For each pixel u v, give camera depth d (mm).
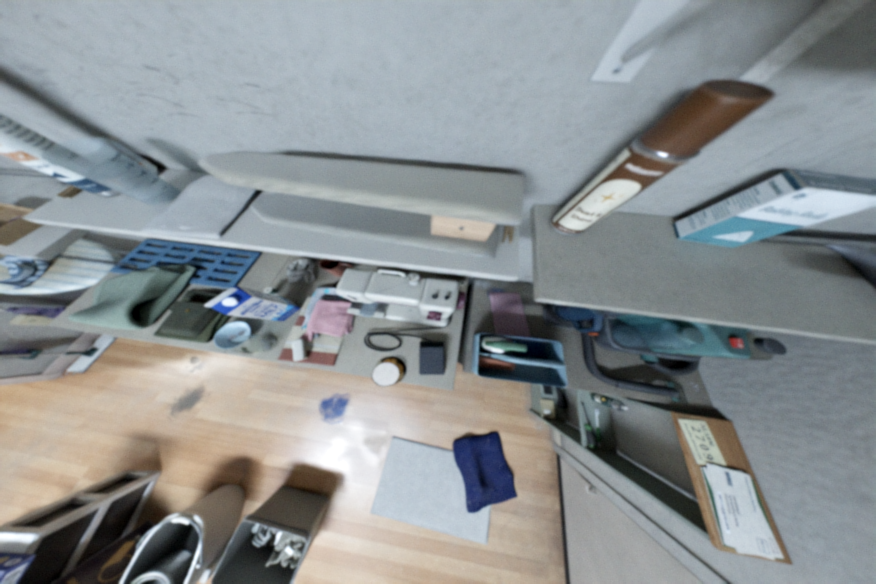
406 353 676
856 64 171
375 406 1333
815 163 249
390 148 311
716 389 623
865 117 202
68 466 1184
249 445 1233
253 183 258
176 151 381
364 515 1089
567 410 1195
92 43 233
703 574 565
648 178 219
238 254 875
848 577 396
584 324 719
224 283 790
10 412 1313
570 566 968
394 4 174
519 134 264
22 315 1235
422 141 293
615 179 235
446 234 304
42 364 1352
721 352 476
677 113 176
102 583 846
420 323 699
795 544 453
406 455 1208
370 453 1215
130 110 310
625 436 851
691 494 627
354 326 721
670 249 328
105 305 716
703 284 296
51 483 1148
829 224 334
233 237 339
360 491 1134
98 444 1234
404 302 505
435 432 1266
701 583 572
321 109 269
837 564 408
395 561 1011
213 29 206
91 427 1275
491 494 1119
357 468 1182
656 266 312
